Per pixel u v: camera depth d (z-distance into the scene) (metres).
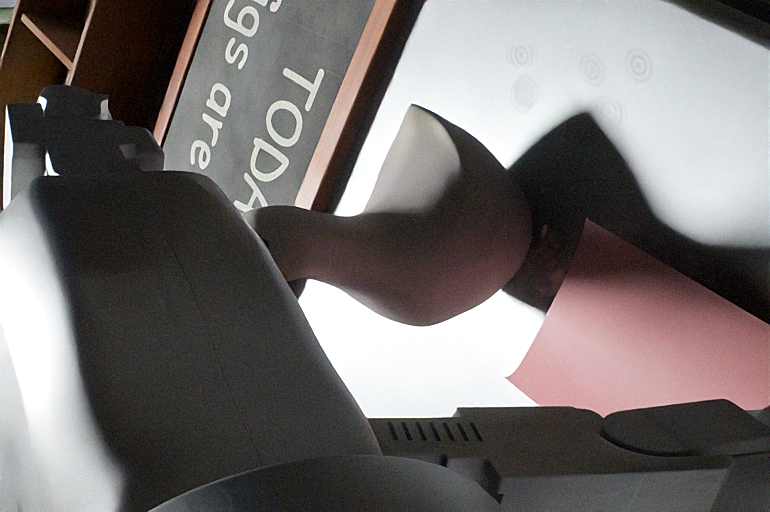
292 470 0.111
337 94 0.453
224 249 0.149
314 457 0.114
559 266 0.360
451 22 0.406
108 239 0.145
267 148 0.495
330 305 0.464
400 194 0.352
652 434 0.161
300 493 0.107
